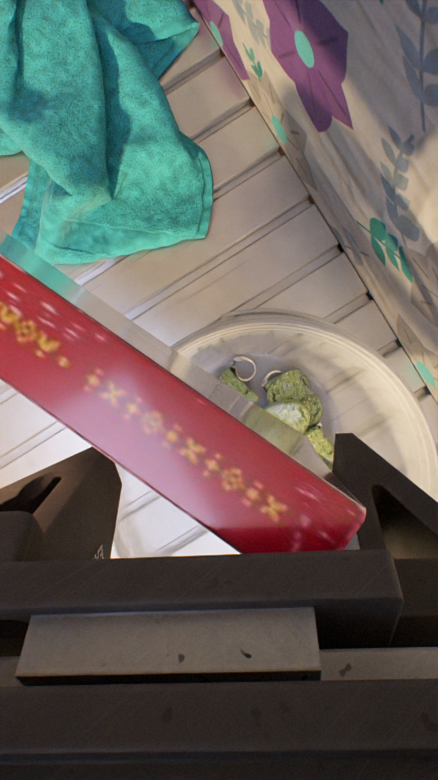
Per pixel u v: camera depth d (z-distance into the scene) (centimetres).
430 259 32.5
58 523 9.6
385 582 7.1
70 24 41.8
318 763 6.0
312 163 41.6
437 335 38.4
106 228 45.9
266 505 8.4
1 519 8.4
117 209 45.9
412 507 10.8
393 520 11.5
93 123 42.2
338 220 43.7
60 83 42.6
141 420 8.6
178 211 45.7
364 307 47.0
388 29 23.5
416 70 23.3
